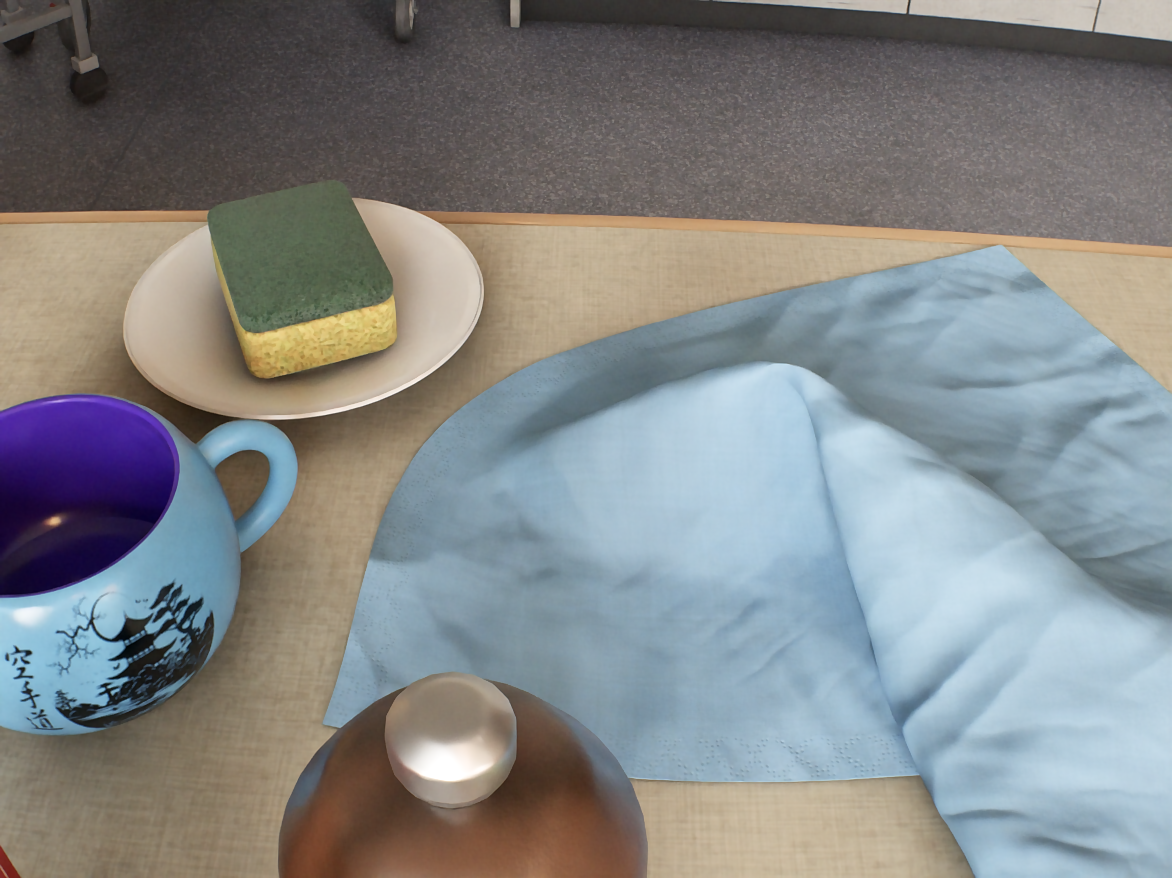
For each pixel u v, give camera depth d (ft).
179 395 1.500
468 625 1.324
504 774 0.535
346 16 8.187
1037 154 7.034
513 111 7.186
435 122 7.079
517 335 1.691
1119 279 1.833
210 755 1.197
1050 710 1.152
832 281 1.793
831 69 7.722
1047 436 1.556
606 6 8.057
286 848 0.581
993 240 1.898
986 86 7.661
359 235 1.605
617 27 8.084
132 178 6.634
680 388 1.379
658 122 7.121
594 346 1.670
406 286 1.708
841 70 7.718
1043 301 1.775
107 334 1.683
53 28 8.168
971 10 7.771
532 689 1.265
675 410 1.374
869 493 1.262
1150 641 1.185
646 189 6.574
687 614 1.340
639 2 8.032
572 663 1.290
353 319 1.535
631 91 7.400
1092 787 1.115
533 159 6.781
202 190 6.533
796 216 6.421
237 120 7.105
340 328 1.535
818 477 1.430
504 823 0.539
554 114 7.166
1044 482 1.494
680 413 1.373
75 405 1.274
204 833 1.133
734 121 7.157
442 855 0.530
